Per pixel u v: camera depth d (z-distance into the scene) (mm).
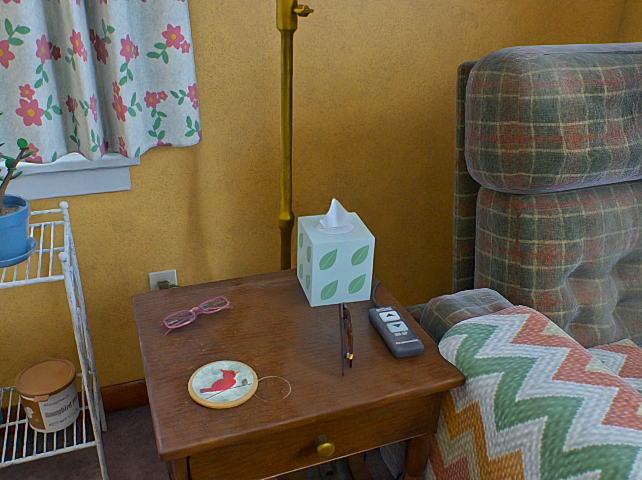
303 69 1406
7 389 1412
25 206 1088
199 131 1314
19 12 1050
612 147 1000
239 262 1577
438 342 1025
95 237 1403
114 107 1210
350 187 1600
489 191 1136
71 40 1103
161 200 1422
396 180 1644
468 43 1536
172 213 1447
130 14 1167
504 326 954
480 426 889
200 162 1415
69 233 1297
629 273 1192
